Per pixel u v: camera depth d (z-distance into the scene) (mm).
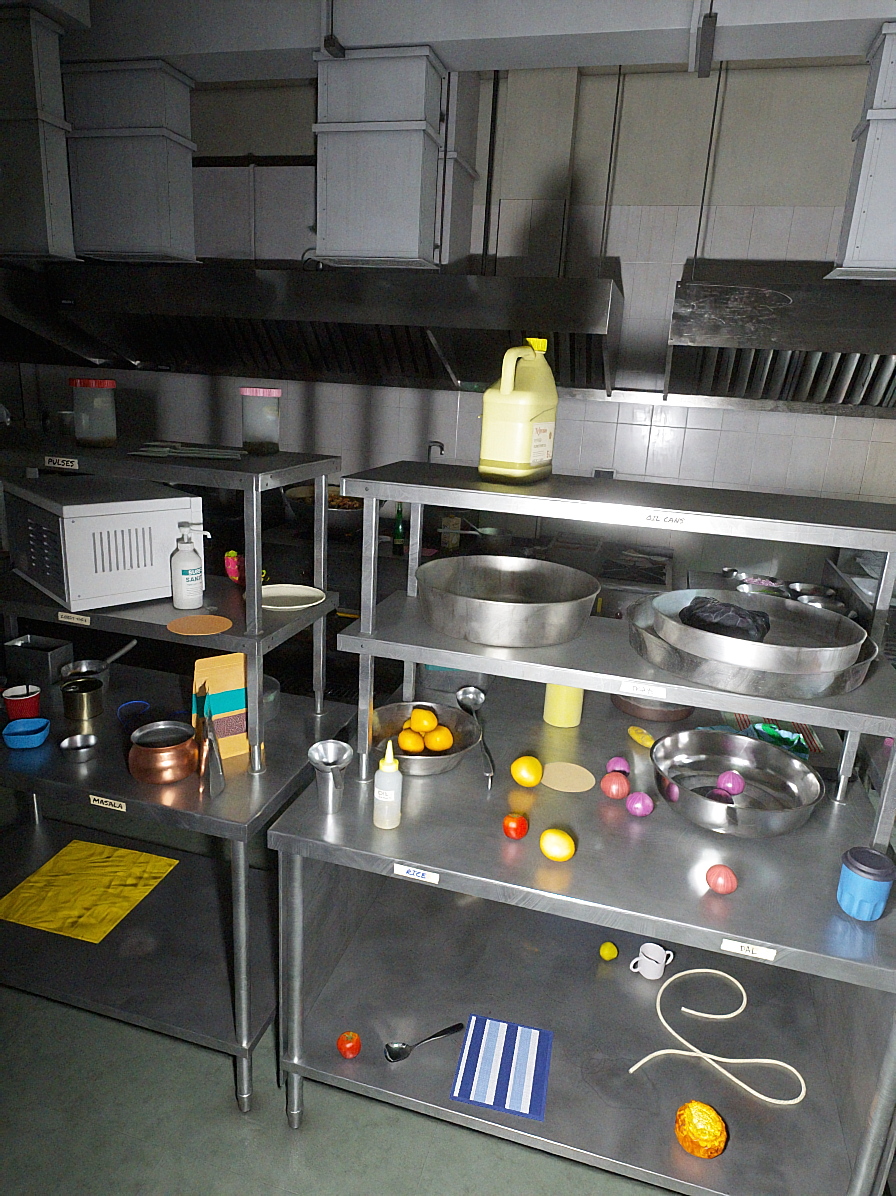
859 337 3388
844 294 3362
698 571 4275
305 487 4956
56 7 2938
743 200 4176
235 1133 1891
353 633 1771
